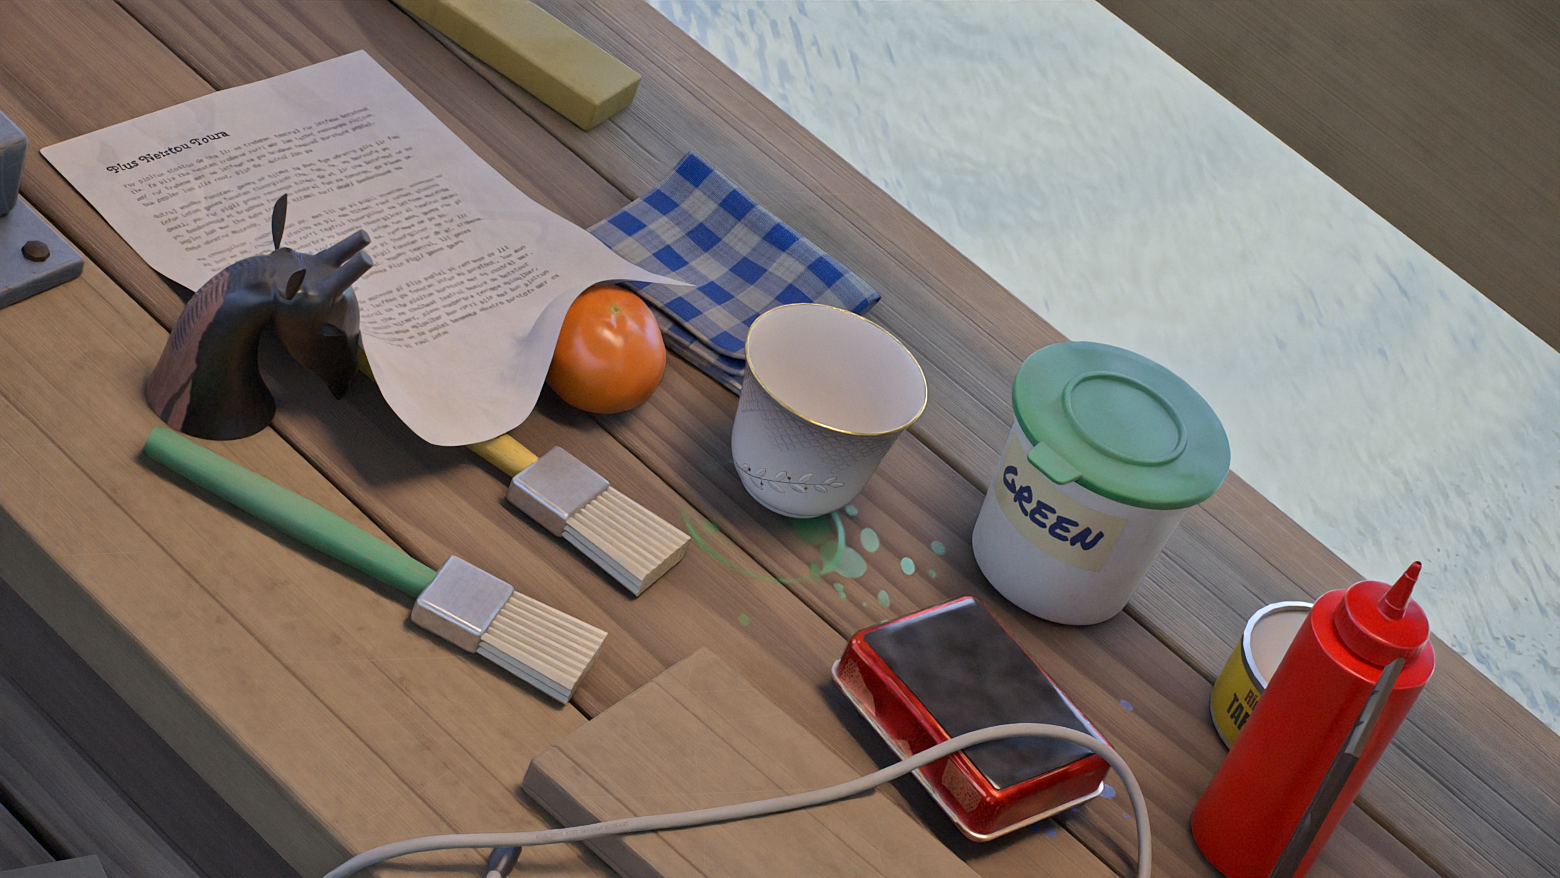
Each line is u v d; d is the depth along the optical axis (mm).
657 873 1356
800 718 1478
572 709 1437
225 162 1635
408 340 1579
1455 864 1548
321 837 1347
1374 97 1541
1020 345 1742
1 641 1543
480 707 1419
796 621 1525
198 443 1483
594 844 1373
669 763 1402
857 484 1557
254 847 1467
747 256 1702
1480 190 1522
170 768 1488
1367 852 1535
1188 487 1529
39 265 1517
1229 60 1586
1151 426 1554
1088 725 1477
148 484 1453
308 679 1398
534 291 1637
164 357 1482
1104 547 1543
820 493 1550
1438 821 1567
